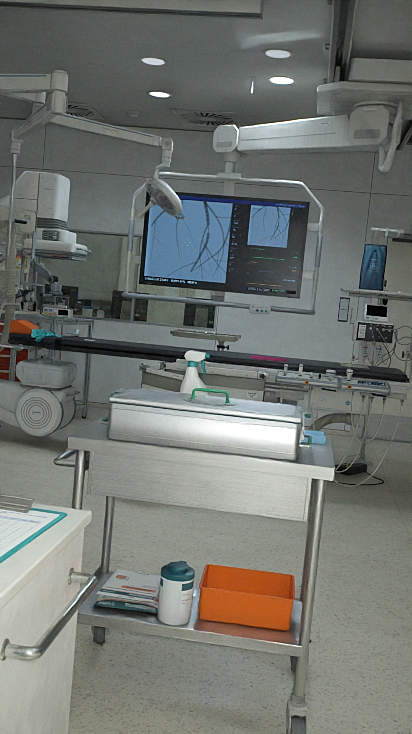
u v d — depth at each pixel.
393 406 8.005
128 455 2.326
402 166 7.799
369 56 5.222
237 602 2.491
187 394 2.564
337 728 2.468
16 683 1.165
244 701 2.579
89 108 7.489
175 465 2.339
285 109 6.856
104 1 4.497
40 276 8.464
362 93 5.238
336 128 5.639
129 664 2.758
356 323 6.531
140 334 8.316
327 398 5.805
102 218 8.272
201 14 4.493
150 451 2.315
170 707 2.499
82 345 6.007
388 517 5.044
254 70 5.777
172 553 3.964
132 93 6.791
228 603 2.494
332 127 5.657
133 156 8.171
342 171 7.884
